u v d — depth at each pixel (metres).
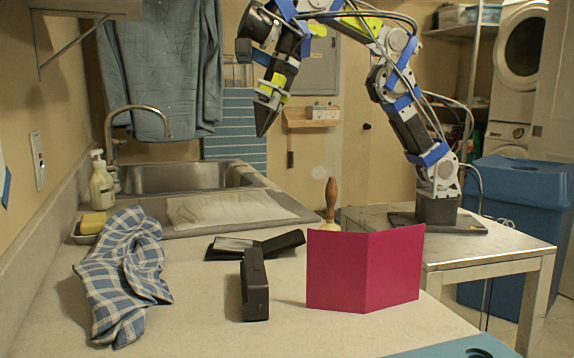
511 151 3.092
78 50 1.557
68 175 1.103
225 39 2.256
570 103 2.413
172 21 1.680
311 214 1.073
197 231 0.942
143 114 1.692
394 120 0.919
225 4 2.215
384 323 0.602
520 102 3.067
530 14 2.897
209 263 0.801
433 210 0.955
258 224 0.993
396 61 0.838
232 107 2.273
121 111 1.443
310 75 2.433
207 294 0.682
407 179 4.325
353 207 1.142
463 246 0.867
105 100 1.659
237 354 0.530
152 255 0.797
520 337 0.933
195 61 1.714
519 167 2.343
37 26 0.919
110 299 0.584
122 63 1.650
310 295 0.636
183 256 0.833
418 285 0.663
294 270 0.773
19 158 0.708
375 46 0.885
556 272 2.264
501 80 3.162
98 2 0.799
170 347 0.543
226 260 0.816
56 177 0.992
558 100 2.480
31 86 0.826
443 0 3.994
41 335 0.567
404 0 3.855
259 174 1.617
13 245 0.619
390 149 4.171
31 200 0.761
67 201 1.000
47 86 0.972
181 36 1.704
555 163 2.339
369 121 3.862
